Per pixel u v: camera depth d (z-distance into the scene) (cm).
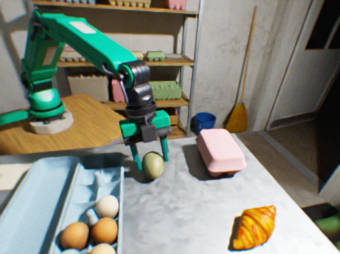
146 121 39.8
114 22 162.7
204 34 186.2
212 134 54.8
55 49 58.7
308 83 227.4
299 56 194.9
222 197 44.6
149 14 165.8
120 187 41.5
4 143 74.7
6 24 146.4
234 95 233.8
